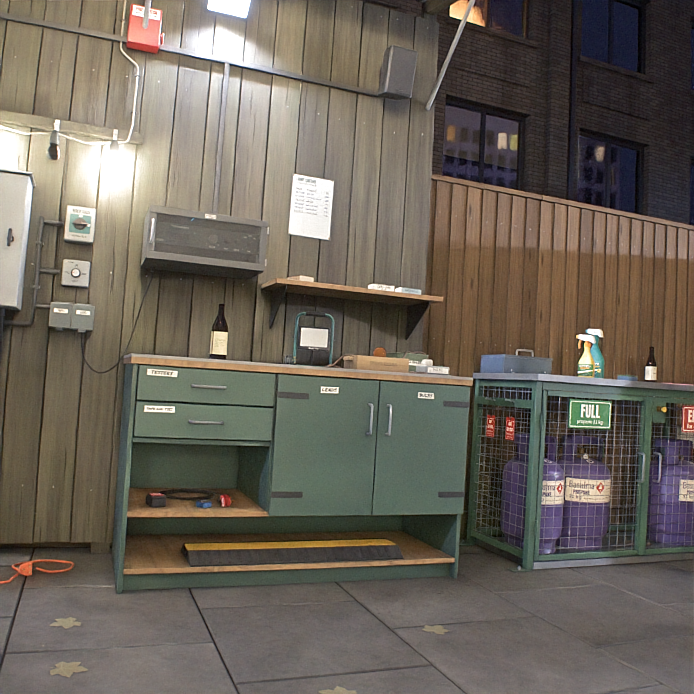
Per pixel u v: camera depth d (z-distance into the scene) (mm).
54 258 2905
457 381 2938
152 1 3082
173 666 1859
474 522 3605
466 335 3770
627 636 2304
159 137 3077
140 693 1683
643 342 4225
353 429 2761
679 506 3475
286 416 2662
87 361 2941
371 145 3454
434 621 2369
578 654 2121
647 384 3372
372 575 2836
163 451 3028
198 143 3140
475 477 3615
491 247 3851
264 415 2633
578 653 2130
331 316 3185
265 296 3233
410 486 2844
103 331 2968
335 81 3394
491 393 3815
